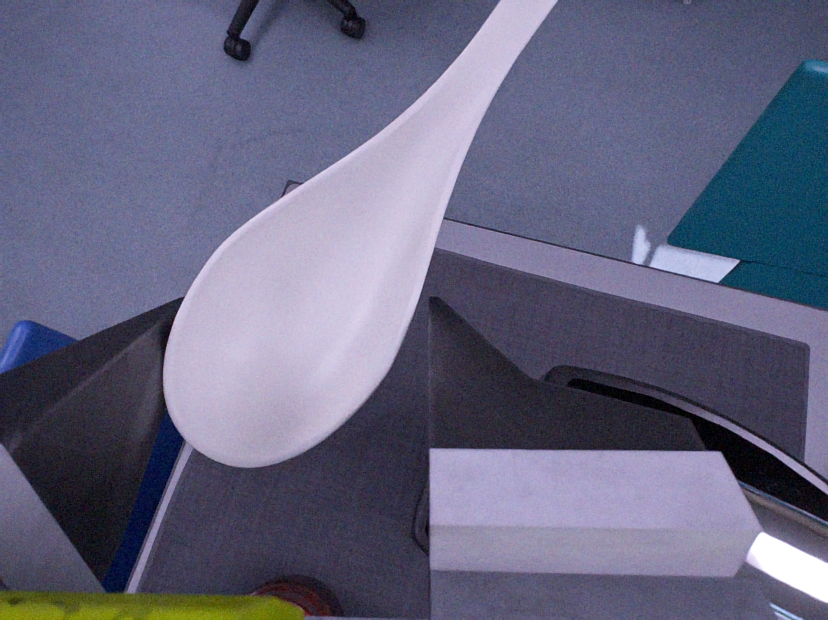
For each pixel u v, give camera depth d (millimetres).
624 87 1364
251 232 122
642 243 1230
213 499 383
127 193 1306
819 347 407
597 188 1277
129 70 1422
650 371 403
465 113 121
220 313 130
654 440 74
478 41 117
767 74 1365
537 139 1323
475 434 76
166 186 1309
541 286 426
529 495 65
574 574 67
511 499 65
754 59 1381
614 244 1231
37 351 367
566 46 1409
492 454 70
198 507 382
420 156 127
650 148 1307
